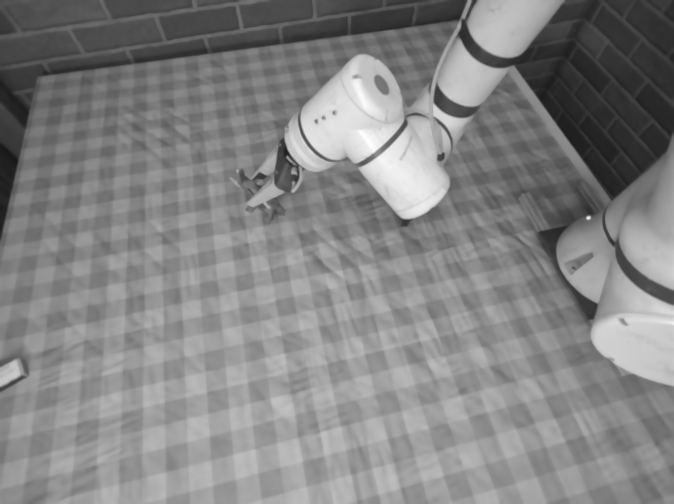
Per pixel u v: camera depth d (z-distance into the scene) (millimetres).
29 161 874
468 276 741
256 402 626
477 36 450
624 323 440
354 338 679
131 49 1060
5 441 595
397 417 616
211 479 572
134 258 754
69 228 786
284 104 974
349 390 636
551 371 654
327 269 746
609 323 450
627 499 565
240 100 980
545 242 750
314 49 1086
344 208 817
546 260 760
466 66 483
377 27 1208
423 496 564
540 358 665
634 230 403
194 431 604
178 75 1026
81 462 582
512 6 405
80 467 578
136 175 856
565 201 831
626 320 430
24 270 739
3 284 724
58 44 999
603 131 1447
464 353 668
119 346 669
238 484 570
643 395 636
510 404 628
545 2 393
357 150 519
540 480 575
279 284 729
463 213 813
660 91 1213
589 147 1526
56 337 675
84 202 819
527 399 632
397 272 744
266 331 684
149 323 689
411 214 566
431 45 1100
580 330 690
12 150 1133
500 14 417
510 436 604
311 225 795
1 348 665
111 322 690
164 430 604
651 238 383
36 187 837
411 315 701
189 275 737
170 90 996
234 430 605
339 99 479
